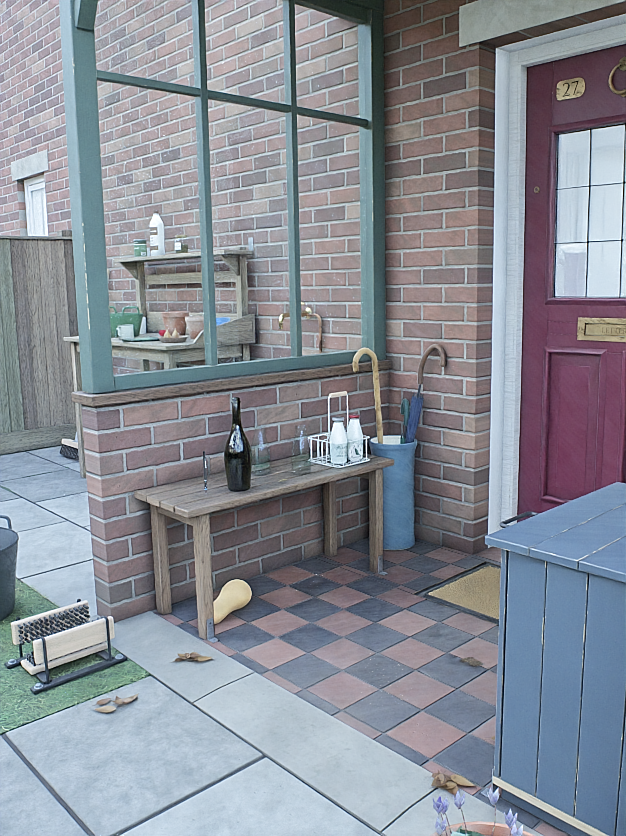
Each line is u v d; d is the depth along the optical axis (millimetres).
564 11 2554
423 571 2989
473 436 3085
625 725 1385
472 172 2924
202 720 1995
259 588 2851
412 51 3057
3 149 6258
